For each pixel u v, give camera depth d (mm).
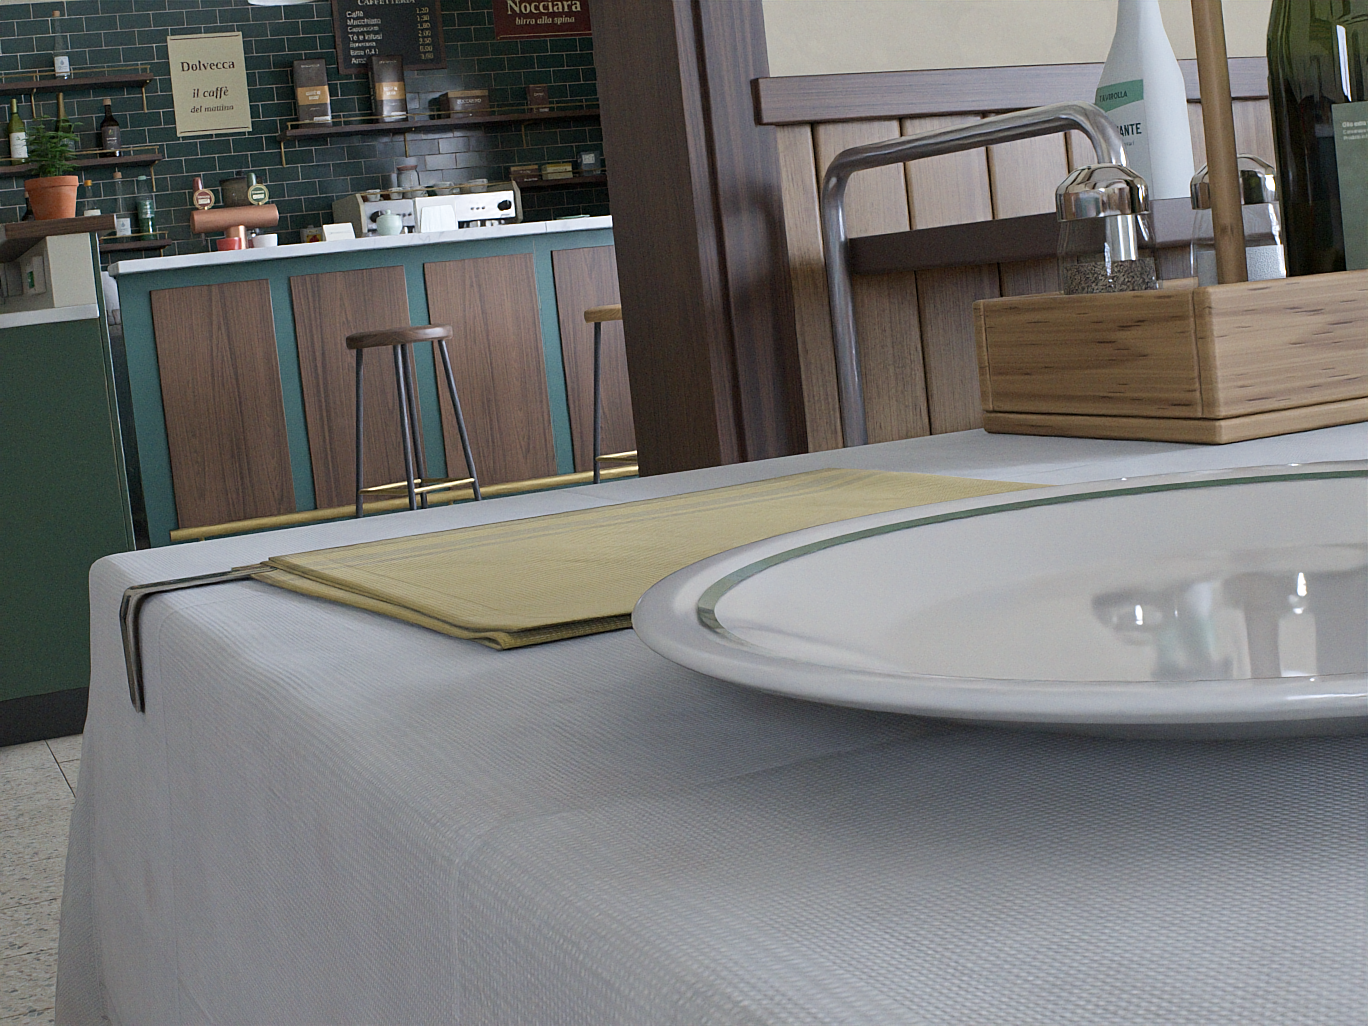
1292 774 226
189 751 434
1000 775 241
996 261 1738
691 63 1960
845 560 343
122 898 548
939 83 2062
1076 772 238
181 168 8479
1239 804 217
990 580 343
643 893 208
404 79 8882
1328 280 603
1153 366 612
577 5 9213
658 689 316
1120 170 674
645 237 2091
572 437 6831
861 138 2048
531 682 332
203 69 8496
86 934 625
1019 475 567
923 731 268
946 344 2102
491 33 9046
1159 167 1608
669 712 297
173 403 6252
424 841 253
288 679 359
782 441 2009
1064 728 220
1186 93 2199
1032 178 2141
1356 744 236
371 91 8740
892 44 2060
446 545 525
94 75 8303
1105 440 643
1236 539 355
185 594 492
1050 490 382
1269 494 369
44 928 2664
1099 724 209
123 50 8350
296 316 6409
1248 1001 160
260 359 6365
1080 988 167
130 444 6373
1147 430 620
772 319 1999
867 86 2026
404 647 380
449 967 244
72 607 4013
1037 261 2147
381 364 6536
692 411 2038
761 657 243
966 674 271
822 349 2038
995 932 184
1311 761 231
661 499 580
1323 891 185
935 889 199
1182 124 1614
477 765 275
